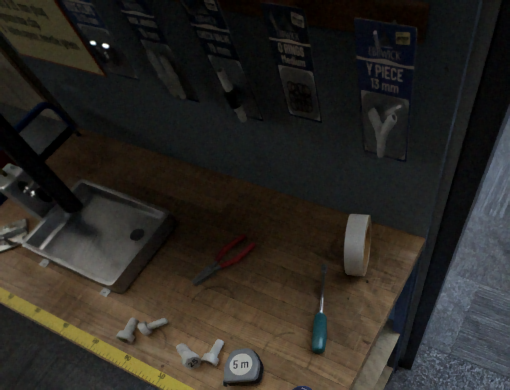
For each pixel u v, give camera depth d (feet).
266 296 2.061
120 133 2.633
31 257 2.369
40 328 5.827
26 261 2.361
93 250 2.305
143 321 2.087
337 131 1.699
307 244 2.168
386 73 1.245
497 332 4.970
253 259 2.169
